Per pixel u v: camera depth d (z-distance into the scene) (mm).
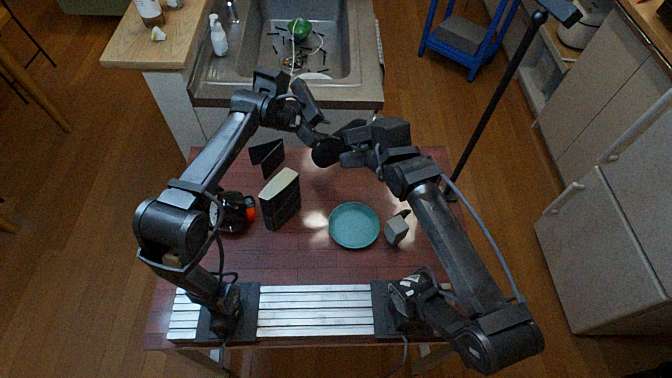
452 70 2635
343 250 993
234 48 1342
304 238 1010
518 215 1962
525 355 460
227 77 1251
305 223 1037
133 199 1958
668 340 1620
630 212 1287
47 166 2066
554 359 1563
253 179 1118
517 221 1941
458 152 2201
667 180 1151
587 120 1814
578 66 1884
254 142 1378
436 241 533
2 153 2110
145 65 1073
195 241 508
